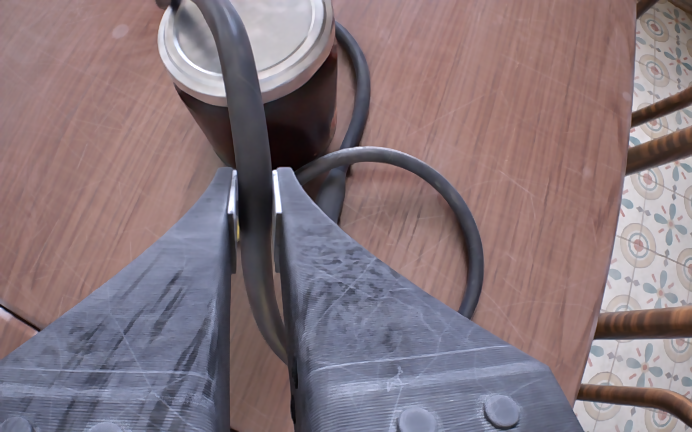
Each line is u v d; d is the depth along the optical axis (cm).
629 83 25.1
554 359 21.0
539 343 21.2
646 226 101.6
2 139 23.9
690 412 26.2
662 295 97.2
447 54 25.2
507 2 26.4
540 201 23.0
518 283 22.0
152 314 5.5
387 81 24.7
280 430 20.2
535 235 22.6
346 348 5.4
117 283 6.0
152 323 5.4
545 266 22.2
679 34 118.1
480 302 21.7
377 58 25.1
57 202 22.8
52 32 25.8
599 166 23.6
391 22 25.7
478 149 23.7
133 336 5.1
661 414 89.9
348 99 24.4
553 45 25.6
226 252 7.6
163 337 5.2
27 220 22.6
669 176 105.1
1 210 22.7
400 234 22.5
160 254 6.7
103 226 22.5
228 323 7.5
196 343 5.2
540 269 22.1
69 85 24.7
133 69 24.9
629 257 99.6
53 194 23.0
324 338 5.5
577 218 22.8
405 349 5.4
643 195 103.6
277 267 9.4
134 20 25.9
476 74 24.9
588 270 22.1
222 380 5.7
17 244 22.2
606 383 92.2
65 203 22.8
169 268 6.4
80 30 25.8
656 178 104.9
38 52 25.4
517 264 22.2
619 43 25.9
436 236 22.5
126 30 25.7
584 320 21.5
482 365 5.3
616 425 89.6
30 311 21.3
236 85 8.9
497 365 5.3
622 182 23.5
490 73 24.9
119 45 25.4
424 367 5.2
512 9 26.3
